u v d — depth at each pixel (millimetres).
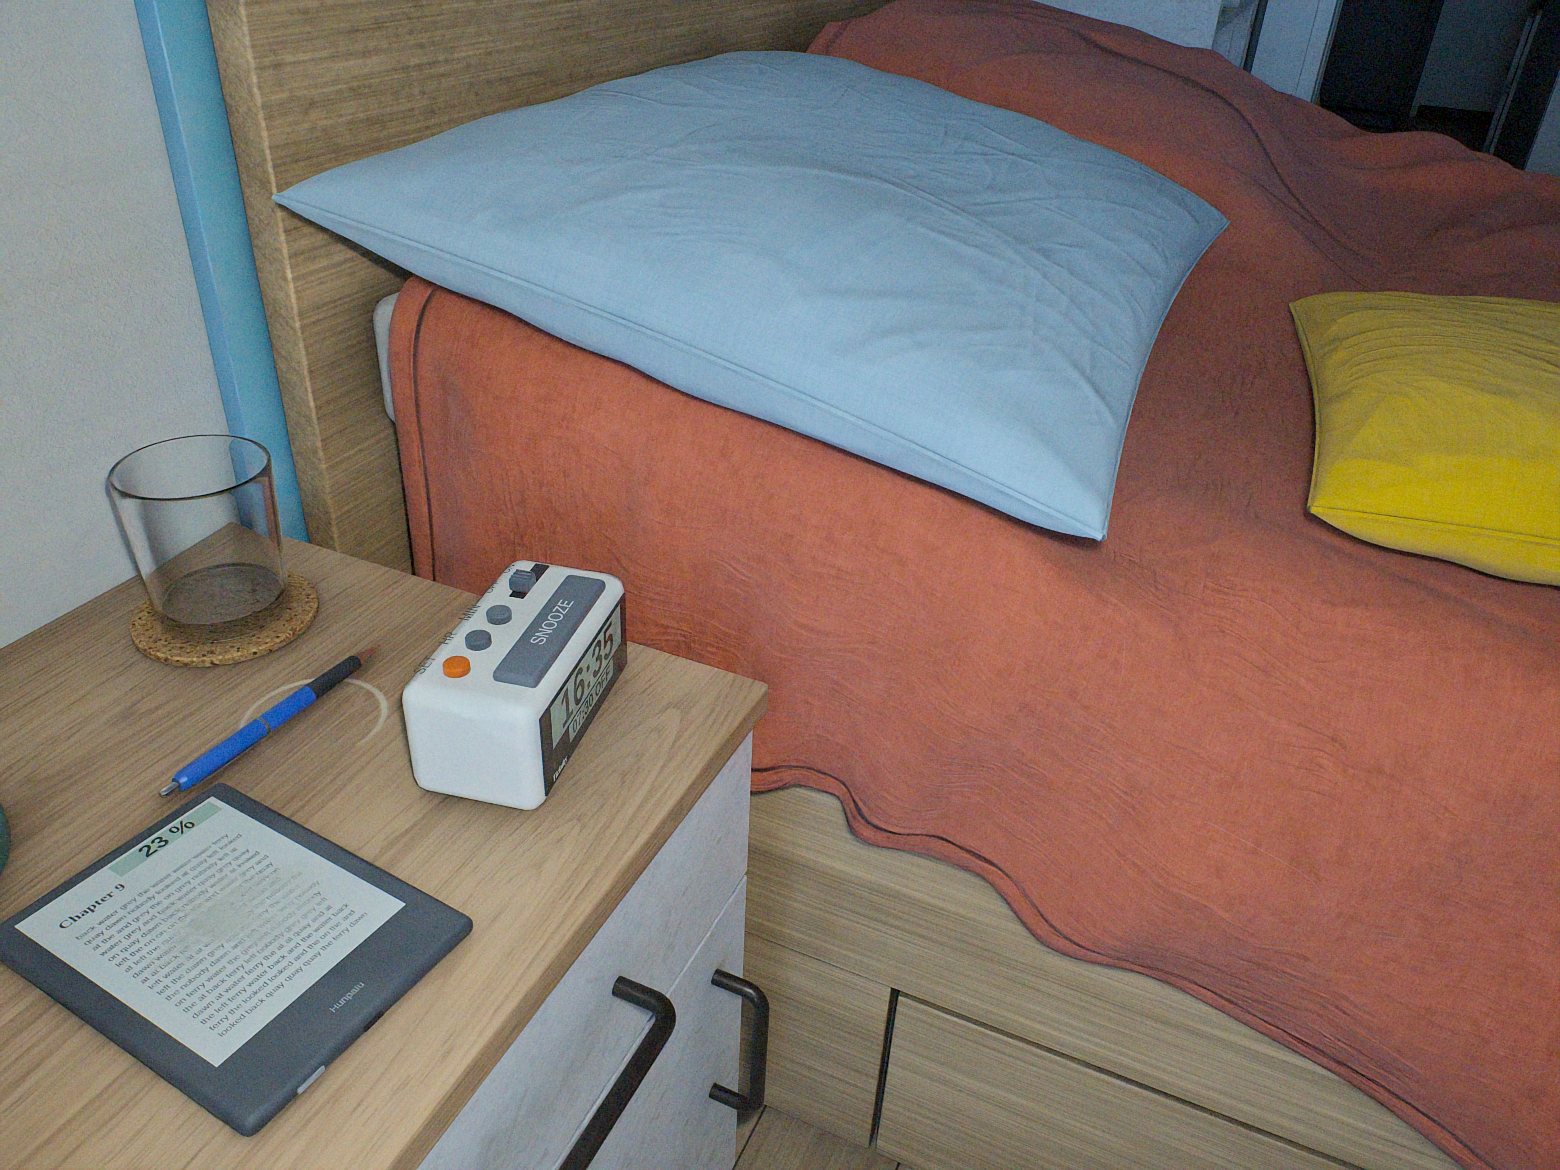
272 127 679
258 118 671
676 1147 732
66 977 452
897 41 1227
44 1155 400
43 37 599
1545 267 1248
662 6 1027
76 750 576
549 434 710
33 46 596
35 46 597
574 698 562
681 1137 736
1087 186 837
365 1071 433
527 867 524
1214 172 1113
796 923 885
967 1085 892
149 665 637
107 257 662
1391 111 5901
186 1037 432
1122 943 697
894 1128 954
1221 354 940
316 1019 441
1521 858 616
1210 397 869
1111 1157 863
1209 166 1117
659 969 621
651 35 1023
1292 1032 700
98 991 447
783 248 622
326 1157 405
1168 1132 827
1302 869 626
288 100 685
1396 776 622
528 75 881
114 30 633
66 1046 436
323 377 766
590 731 607
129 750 578
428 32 775
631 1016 600
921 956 846
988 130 912
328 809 549
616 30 972
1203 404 856
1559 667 605
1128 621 643
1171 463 766
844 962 884
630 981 568
